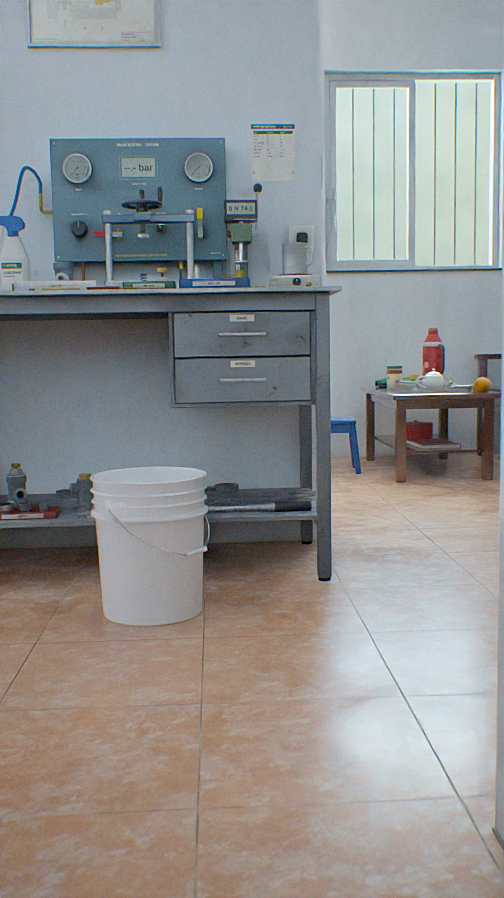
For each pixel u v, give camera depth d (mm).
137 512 2180
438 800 1349
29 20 2936
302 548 3064
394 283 5493
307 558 2917
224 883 1148
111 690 1810
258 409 3133
